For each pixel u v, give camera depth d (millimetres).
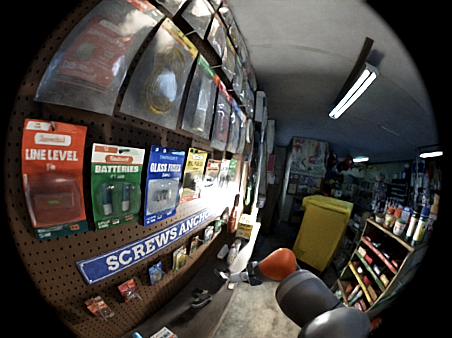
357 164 4057
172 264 443
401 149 946
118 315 134
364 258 505
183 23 249
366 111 997
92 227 166
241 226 1153
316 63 781
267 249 2271
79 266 103
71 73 59
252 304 982
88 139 154
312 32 440
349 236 1432
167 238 411
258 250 2237
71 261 89
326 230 1406
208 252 805
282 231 3099
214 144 603
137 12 100
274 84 1436
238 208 1440
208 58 452
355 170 4231
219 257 835
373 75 329
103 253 180
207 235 676
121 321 127
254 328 613
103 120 177
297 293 172
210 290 537
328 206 1377
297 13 319
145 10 103
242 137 994
